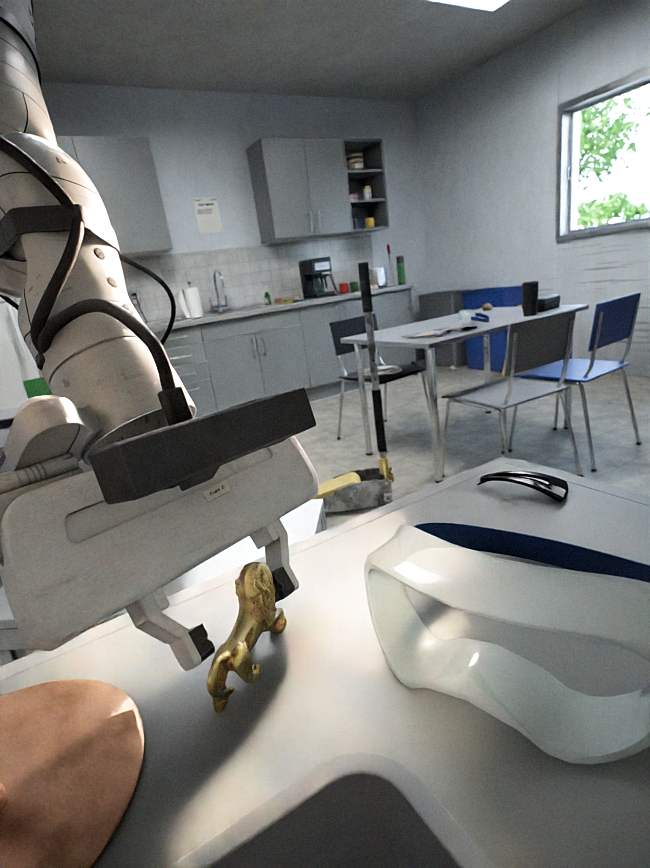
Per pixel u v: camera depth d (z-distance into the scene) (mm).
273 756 235
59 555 234
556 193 4024
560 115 3835
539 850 184
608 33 3430
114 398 275
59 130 3566
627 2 3292
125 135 3779
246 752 239
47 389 2428
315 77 4050
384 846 185
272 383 4196
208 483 305
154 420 347
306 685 273
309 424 291
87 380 277
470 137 4588
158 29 3010
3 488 245
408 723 242
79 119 3613
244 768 231
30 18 419
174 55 3355
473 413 3526
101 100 3657
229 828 177
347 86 4342
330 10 3073
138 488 208
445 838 165
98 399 275
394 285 4832
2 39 360
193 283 4248
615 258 3780
